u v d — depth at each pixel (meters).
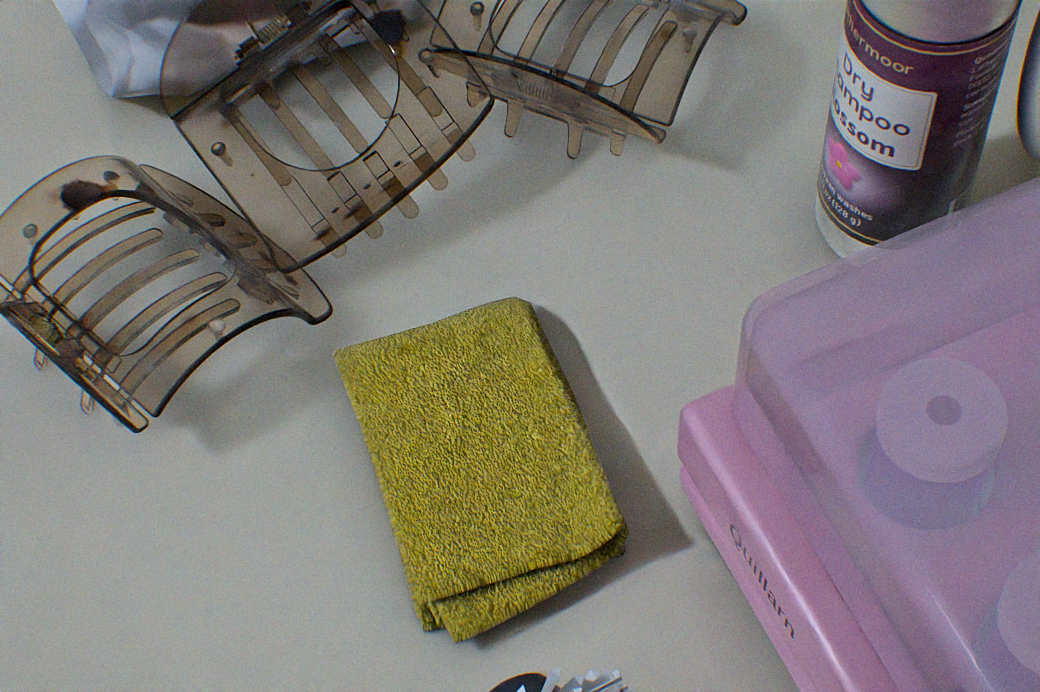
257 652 0.669
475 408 0.698
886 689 0.603
